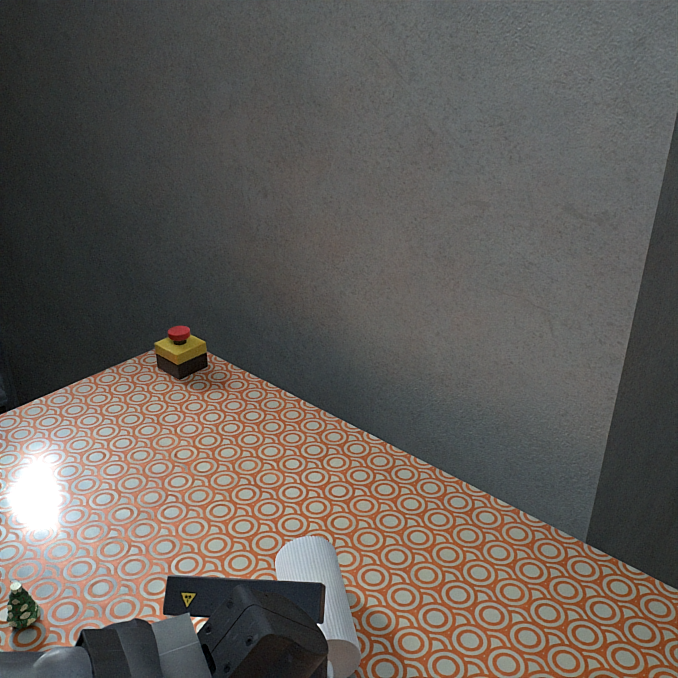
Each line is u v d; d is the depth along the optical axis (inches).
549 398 43.08
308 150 49.87
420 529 39.64
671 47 32.17
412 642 33.19
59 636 33.35
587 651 32.82
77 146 71.71
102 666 16.78
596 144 35.96
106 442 46.40
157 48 57.58
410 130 43.41
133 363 55.20
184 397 51.09
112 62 62.56
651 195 34.96
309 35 46.32
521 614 34.62
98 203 72.70
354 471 43.99
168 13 55.18
